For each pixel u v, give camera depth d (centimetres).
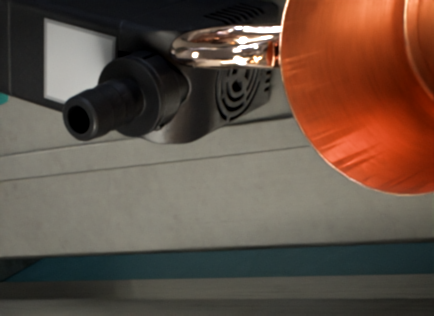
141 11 37.8
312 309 41.7
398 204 40.7
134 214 49.3
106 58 37.4
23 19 39.0
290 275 51.0
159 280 54.5
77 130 34.2
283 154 42.9
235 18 38.3
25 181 52.9
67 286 58.0
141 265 59.7
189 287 52.0
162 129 37.9
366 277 46.7
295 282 48.5
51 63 39.1
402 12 37.2
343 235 42.8
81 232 52.0
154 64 35.3
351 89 34.9
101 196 50.1
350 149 33.2
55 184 51.7
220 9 38.8
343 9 34.1
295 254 54.1
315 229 43.5
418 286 43.9
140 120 36.0
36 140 51.2
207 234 47.2
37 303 52.8
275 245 45.2
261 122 42.6
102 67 37.7
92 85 38.3
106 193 49.8
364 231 42.2
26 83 40.3
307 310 41.8
